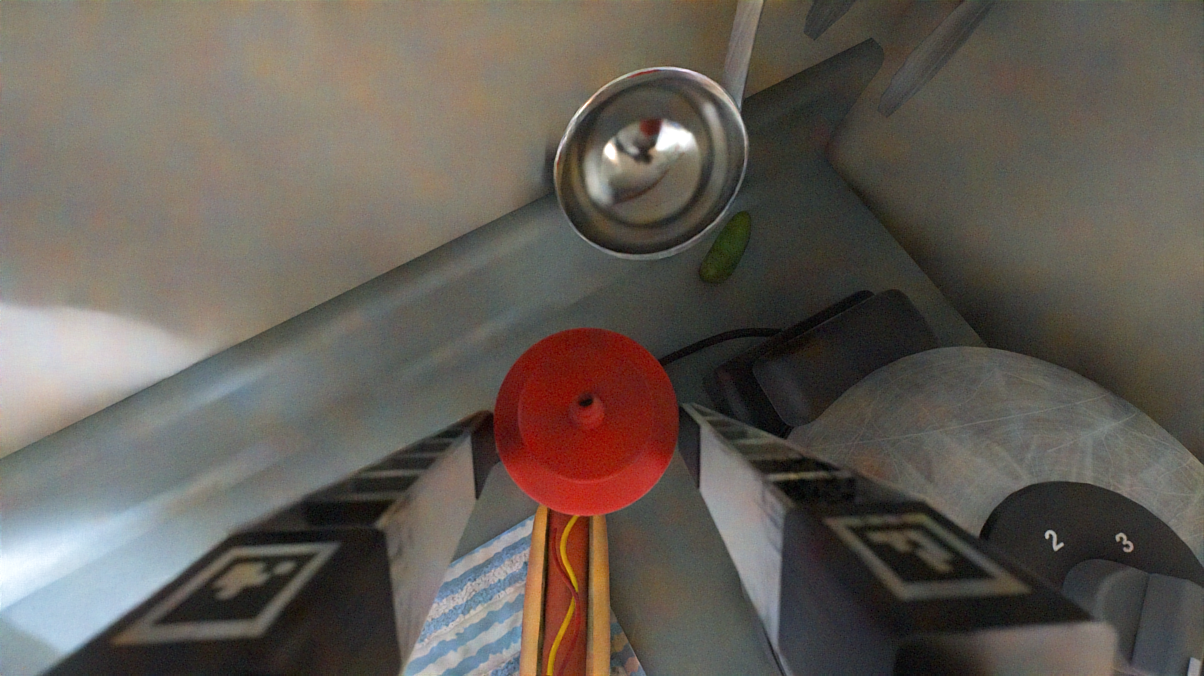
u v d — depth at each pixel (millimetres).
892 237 322
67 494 204
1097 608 142
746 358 242
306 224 164
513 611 243
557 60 160
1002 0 220
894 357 207
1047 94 222
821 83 256
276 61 114
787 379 204
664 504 265
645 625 246
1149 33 184
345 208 167
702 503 265
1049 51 214
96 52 95
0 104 94
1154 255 217
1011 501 163
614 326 297
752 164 295
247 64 111
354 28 117
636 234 207
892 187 324
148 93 105
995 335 310
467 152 176
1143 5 182
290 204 153
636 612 248
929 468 170
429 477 76
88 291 141
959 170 277
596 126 198
